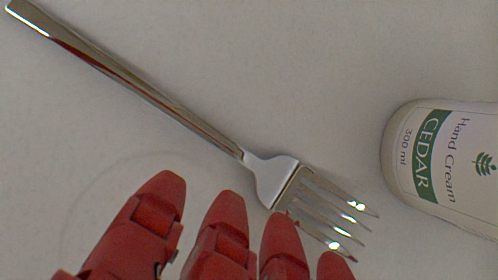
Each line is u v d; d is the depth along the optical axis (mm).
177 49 203
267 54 222
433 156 204
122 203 184
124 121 189
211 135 192
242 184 207
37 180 172
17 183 169
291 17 231
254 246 206
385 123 248
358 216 232
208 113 205
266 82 220
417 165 212
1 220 165
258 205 209
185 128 189
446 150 198
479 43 290
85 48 178
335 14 244
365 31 251
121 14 194
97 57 179
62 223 173
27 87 175
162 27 201
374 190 239
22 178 170
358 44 248
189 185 197
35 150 173
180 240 192
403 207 246
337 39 242
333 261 140
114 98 188
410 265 242
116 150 186
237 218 124
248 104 214
